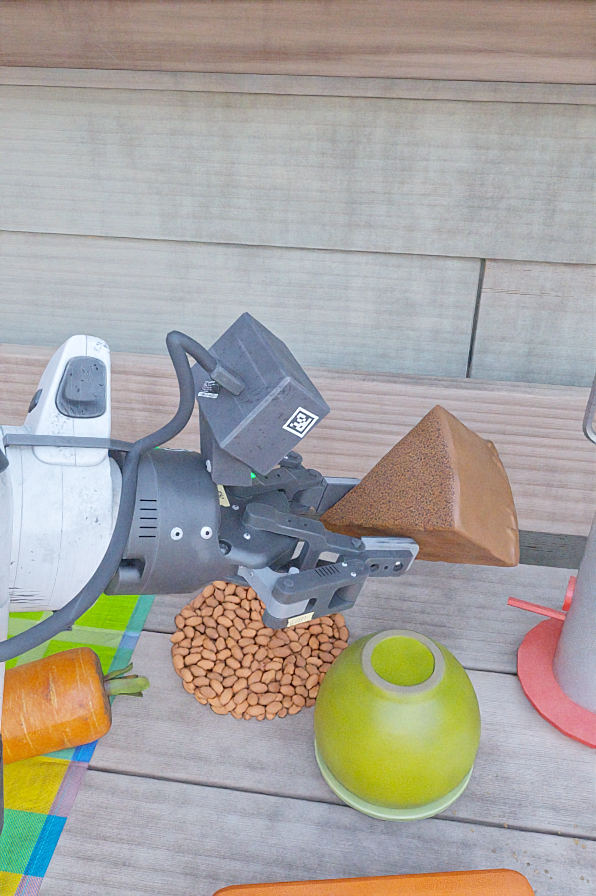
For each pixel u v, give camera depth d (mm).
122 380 664
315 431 665
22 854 467
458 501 425
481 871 415
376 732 437
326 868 462
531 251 619
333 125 594
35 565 349
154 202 643
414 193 610
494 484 464
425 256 644
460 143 588
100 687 501
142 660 583
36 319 723
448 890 403
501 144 584
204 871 460
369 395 637
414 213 617
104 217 656
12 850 469
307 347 698
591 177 586
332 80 569
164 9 498
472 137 584
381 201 617
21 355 666
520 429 635
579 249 613
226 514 420
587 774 510
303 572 398
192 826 482
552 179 591
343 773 456
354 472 684
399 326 676
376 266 654
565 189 593
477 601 630
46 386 381
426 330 674
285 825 482
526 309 653
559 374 676
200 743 528
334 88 572
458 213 613
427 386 626
